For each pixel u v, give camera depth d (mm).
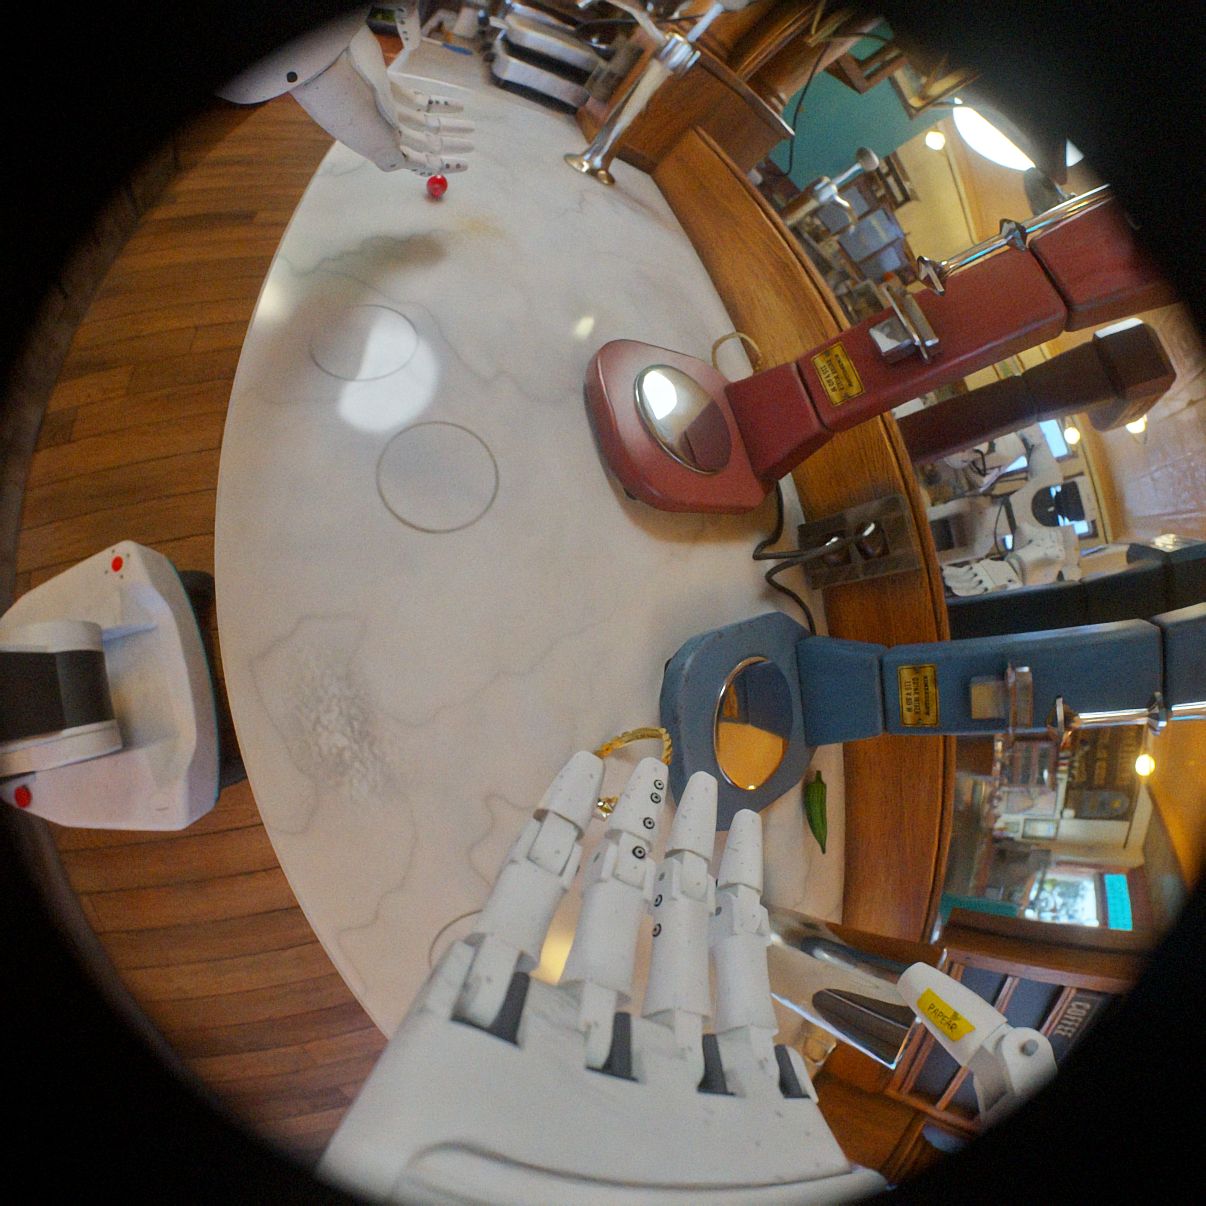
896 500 276
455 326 197
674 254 376
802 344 338
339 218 148
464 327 201
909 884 293
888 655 227
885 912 313
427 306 187
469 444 195
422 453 179
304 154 696
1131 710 64
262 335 126
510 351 218
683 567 271
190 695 409
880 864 329
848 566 329
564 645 211
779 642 283
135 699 344
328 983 570
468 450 195
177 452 586
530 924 52
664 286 339
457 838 159
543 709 198
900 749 318
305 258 137
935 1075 167
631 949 56
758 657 259
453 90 215
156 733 361
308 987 531
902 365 176
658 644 247
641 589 246
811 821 304
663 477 238
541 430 223
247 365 123
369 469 163
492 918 50
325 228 143
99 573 283
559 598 213
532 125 287
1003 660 155
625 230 329
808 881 322
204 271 555
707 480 263
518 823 178
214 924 444
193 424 613
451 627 178
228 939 452
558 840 74
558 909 178
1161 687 67
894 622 320
